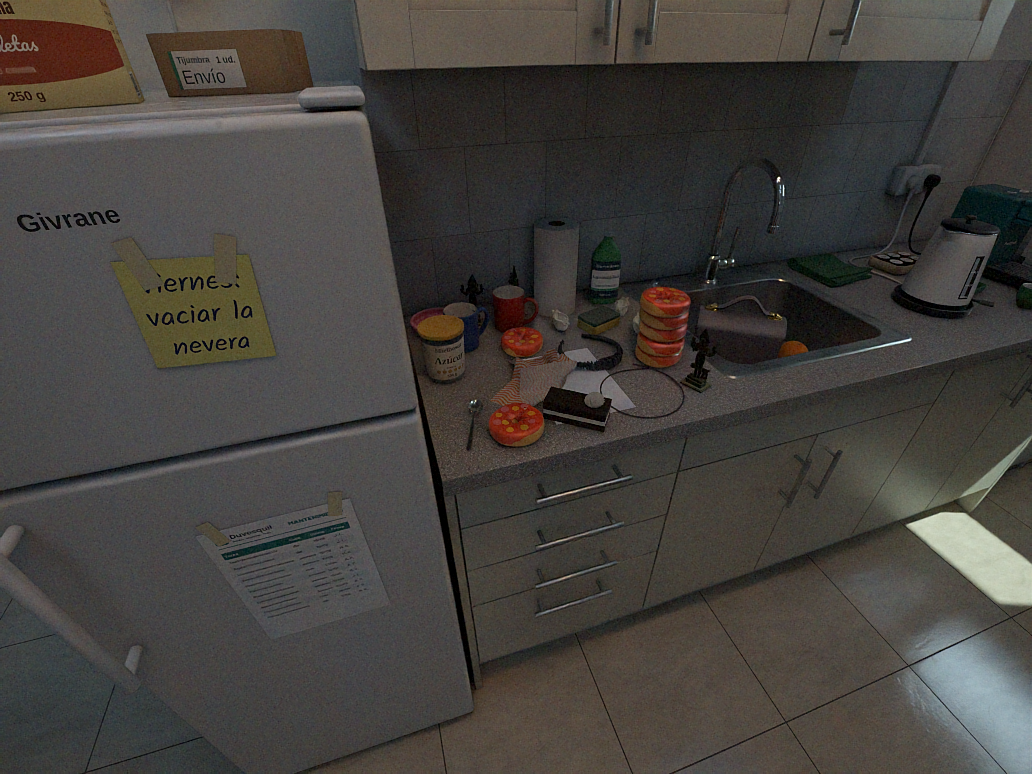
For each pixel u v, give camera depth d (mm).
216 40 582
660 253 1387
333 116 434
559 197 1200
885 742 1208
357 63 928
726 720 1260
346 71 929
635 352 1065
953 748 1192
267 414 578
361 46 672
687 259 1428
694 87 1148
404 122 1004
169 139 403
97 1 482
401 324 570
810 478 1239
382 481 696
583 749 1213
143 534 620
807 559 1656
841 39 859
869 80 1279
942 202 1625
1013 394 1344
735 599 1541
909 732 1225
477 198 1139
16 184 387
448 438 858
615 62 769
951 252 1150
